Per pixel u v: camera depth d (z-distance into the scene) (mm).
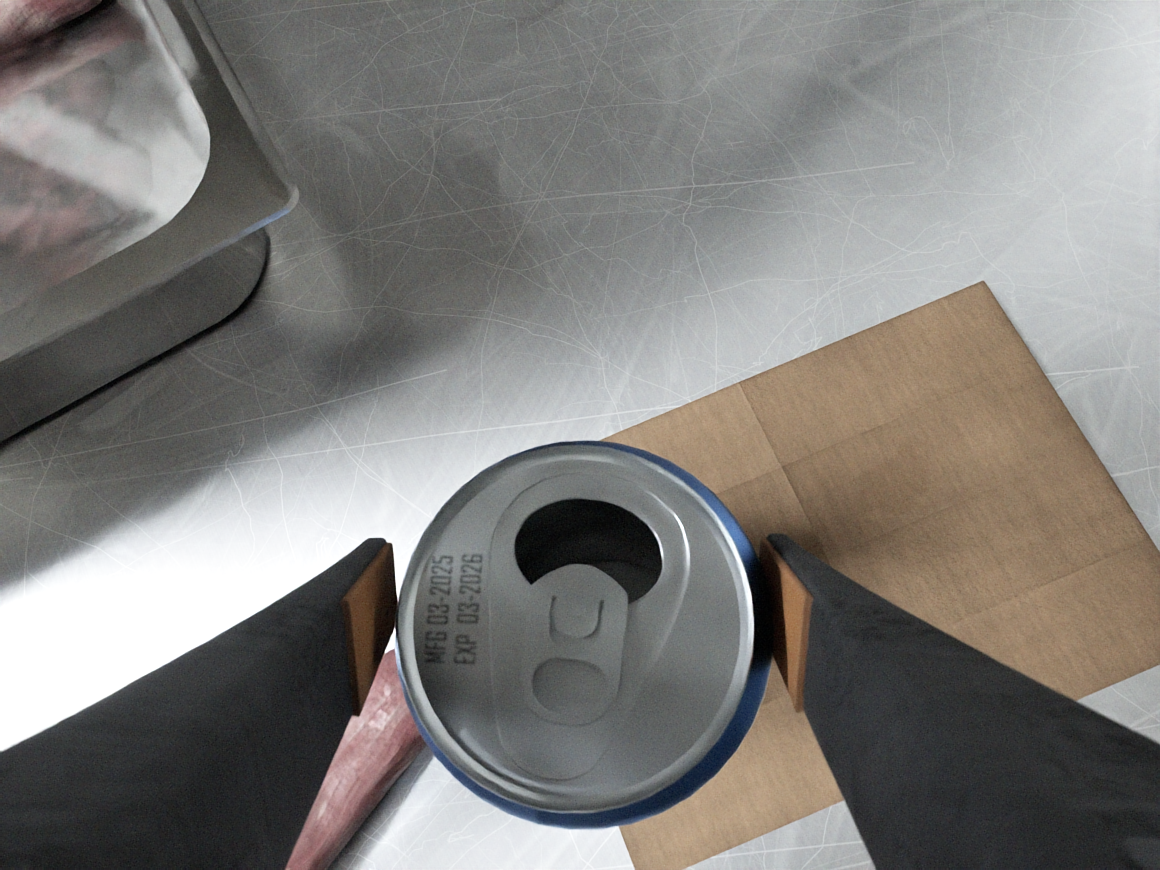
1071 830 58
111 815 60
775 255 265
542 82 294
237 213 212
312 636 95
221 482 261
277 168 215
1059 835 57
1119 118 267
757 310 260
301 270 281
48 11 313
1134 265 251
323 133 297
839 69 283
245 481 260
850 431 241
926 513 232
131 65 315
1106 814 59
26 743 70
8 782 64
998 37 281
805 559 118
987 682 80
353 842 225
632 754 111
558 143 286
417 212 283
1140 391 240
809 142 276
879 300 257
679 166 278
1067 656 217
